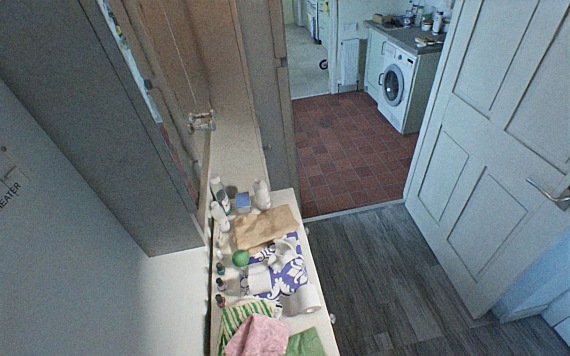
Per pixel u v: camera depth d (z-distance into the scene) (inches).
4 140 12.17
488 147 49.39
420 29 111.60
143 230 20.98
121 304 18.31
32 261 12.41
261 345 29.86
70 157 15.83
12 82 12.75
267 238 42.48
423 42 97.42
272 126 60.01
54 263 13.59
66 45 12.19
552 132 37.73
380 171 101.47
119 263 18.99
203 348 32.04
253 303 33.06
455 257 64.63
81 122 14.60
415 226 81.84
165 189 18.72
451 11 104.74
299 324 33.47
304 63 192.33
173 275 27.70
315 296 33.55
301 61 195.90
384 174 100.05
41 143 14.20
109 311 16.97
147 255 23.08
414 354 57.56
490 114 48.28
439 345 58.35
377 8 127.48
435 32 104.09
